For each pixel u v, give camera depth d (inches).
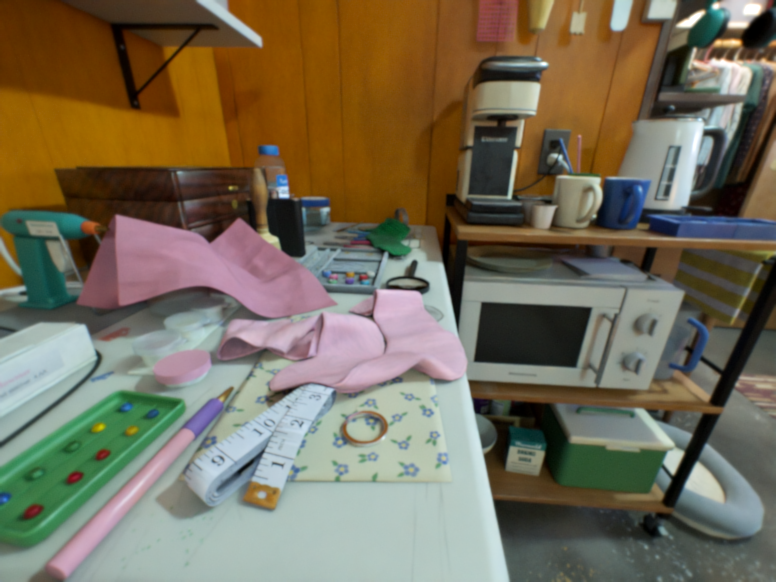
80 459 7.89
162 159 28.51
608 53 32.37
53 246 14.64
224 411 9.57
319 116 36.18
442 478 7.73
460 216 30.71
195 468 7.03
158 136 27.97
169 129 29.14
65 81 20.54
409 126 35.95
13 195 18.19
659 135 27.67
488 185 28.98
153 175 17.00
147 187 17.27
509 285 26.33
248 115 36.62
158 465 7.51
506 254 33.08
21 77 18.30
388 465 8.00
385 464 8.02
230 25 23.02
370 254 25.62
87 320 14.58
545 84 33.67
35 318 14.64
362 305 16.71
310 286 18.17
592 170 36.36
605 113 34.27
